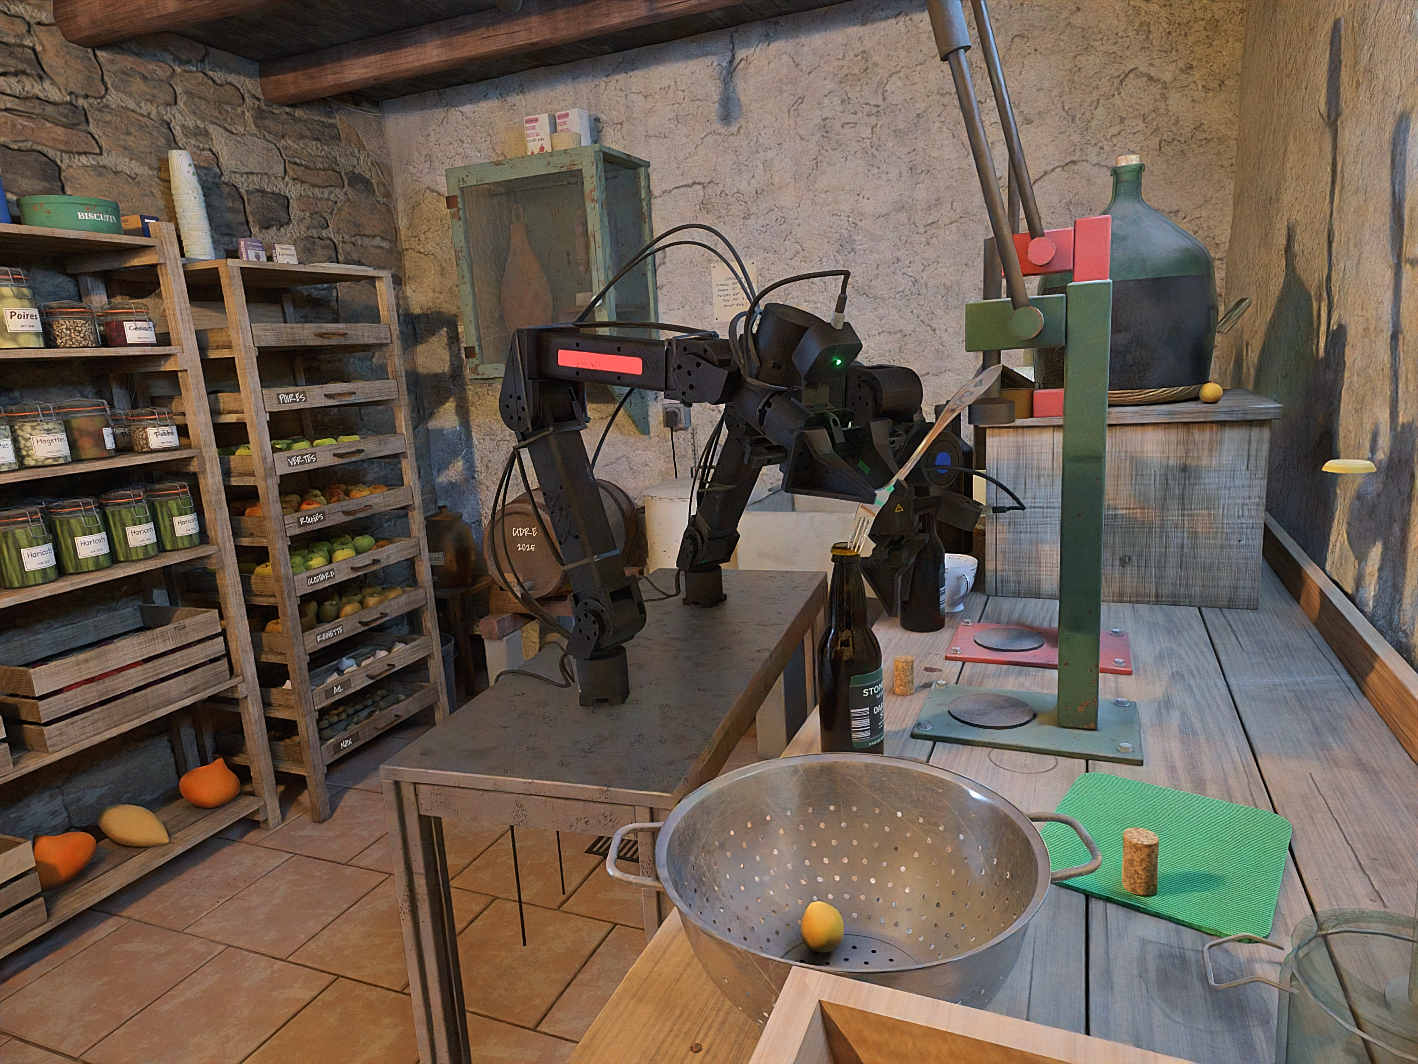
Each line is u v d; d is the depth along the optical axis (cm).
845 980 29.0
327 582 258.0
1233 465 129.2
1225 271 244.4
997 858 59.2
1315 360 145.4
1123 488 135.4
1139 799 81.6
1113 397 136.4
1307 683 105.7
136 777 257.5
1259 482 128.4
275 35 268.1
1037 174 257.5
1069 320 87.1
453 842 243.8
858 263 282.4
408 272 349.9
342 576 263.0
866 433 78.4
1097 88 248.2
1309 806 79.9
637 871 224.4
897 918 63.2
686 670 115.4
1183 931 64.7
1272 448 176.8
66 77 237.1
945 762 91.4
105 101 247.8
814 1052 27.0
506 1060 167.9
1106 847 74.5
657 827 59.8
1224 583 132.9
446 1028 99.4
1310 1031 55.6
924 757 92.8
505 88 317.5
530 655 367.4
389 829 95.4
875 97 270.8
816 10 272.0
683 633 130.4
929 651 123.3
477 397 350.3
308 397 250.2
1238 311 134.6
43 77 233.1
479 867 230.9
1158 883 69.5
